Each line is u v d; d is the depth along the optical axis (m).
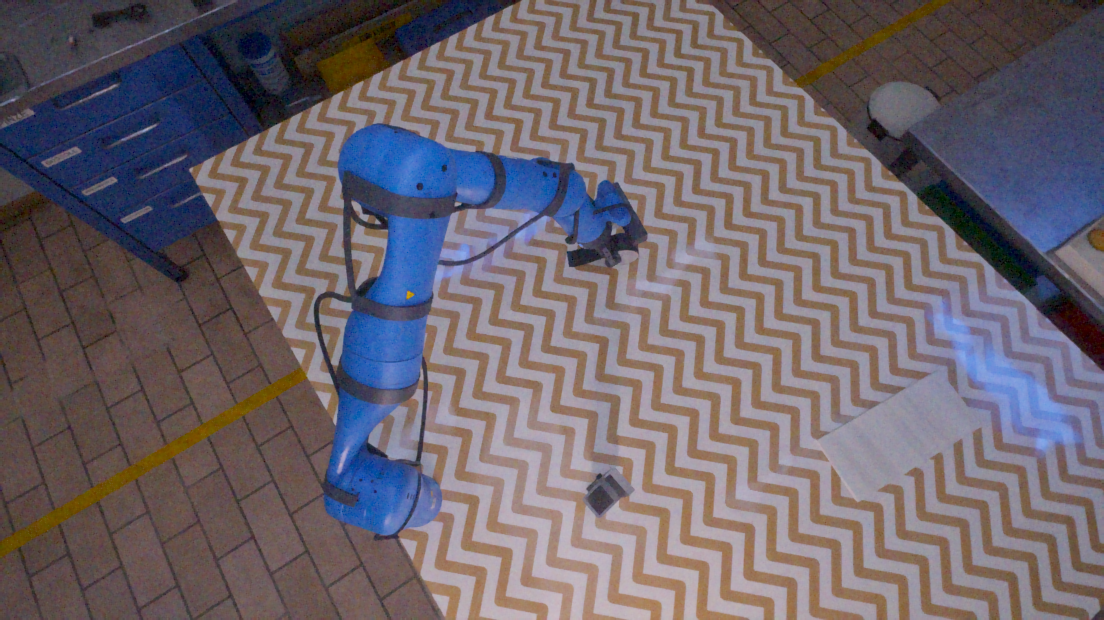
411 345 0.628
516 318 1.134
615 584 0.967
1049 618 0.956
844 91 2.404
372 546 1.763
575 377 1.093
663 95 1.333
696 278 1.169
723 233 1.206
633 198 1.234
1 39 1.299
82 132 1.434
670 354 1.111
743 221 1.217
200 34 1.408
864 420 1.061
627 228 1.011
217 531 1.774
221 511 1.794
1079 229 1.210
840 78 2.428
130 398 1.917
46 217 2.156
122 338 1.991
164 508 1.796
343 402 0.653
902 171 1.403
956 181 1.270
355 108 1.311
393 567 1.743
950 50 2.489
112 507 1.795
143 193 1.681
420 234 0.567
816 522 1.005
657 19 1.416
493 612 0.951
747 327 1.133
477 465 1.034
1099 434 1.065
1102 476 1.038
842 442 1.047
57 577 1.724
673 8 1.429
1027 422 1.071
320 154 1.266
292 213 1.213
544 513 1.006
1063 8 2.582
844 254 1.192
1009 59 2.474
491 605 0.954
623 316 1.138
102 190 1.596
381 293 0.584
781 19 2.542
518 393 1.081
